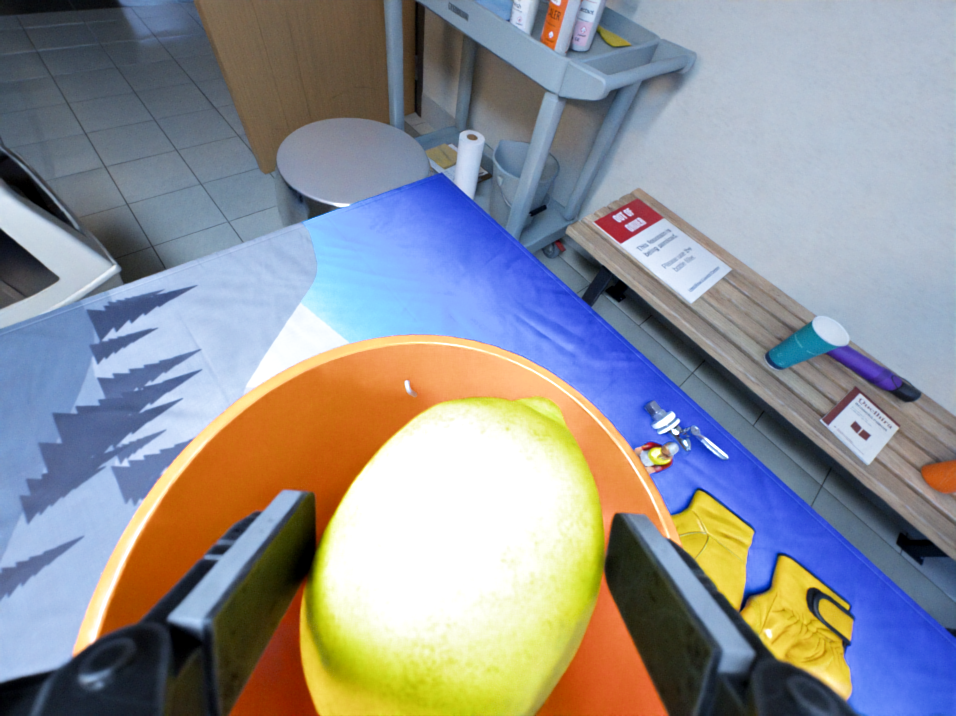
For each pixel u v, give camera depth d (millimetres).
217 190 1665
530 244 1461
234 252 568
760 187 1135
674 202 1354
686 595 65
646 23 1145
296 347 501
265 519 75
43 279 923
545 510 75
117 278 706
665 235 1264
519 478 77
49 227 594
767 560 449
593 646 213
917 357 1057
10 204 553
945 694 404
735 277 1212
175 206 1579
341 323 531
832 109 939
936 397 1070
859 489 1362
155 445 413
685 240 1267
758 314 1136
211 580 60
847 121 930
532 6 916
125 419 422
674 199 1349
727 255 1267
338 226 630
